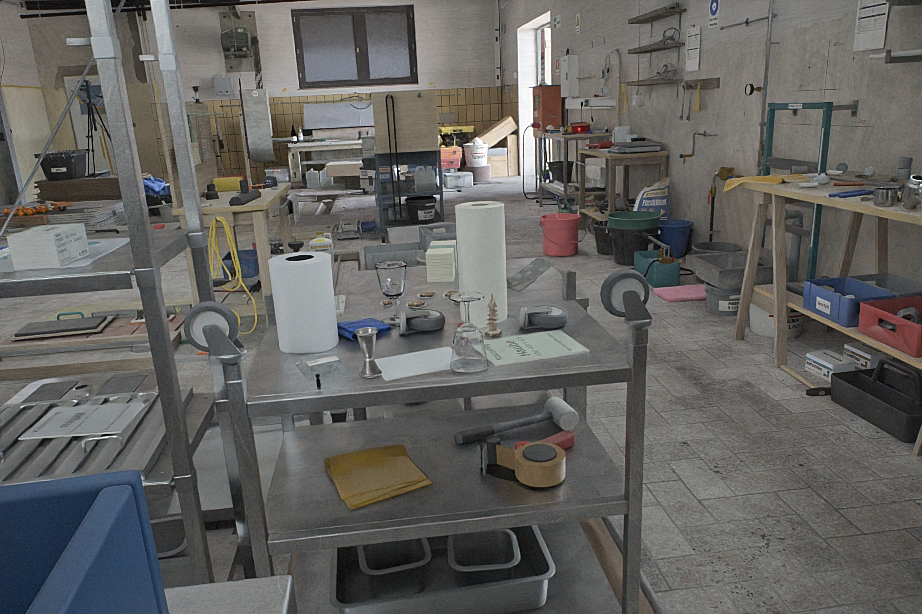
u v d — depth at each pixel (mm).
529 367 1364
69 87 12134
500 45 12166
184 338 3830
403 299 2155
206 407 1573
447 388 1305
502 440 1708
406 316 1584
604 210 6290
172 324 4112
